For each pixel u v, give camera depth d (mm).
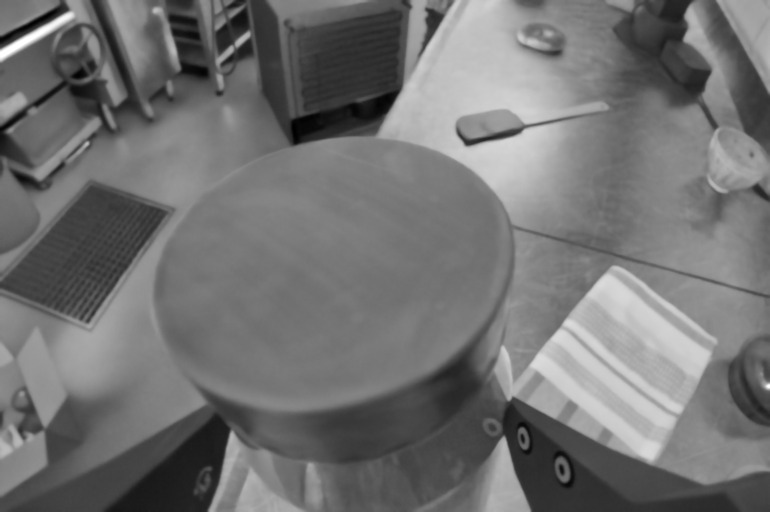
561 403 433
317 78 1586
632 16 1043
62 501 53
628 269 578
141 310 1254
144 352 1177
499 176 639
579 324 495
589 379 457
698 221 665
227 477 335
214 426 91
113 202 1470
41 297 1206
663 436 417
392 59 1698
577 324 495
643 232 626
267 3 1378
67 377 1069
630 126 787
